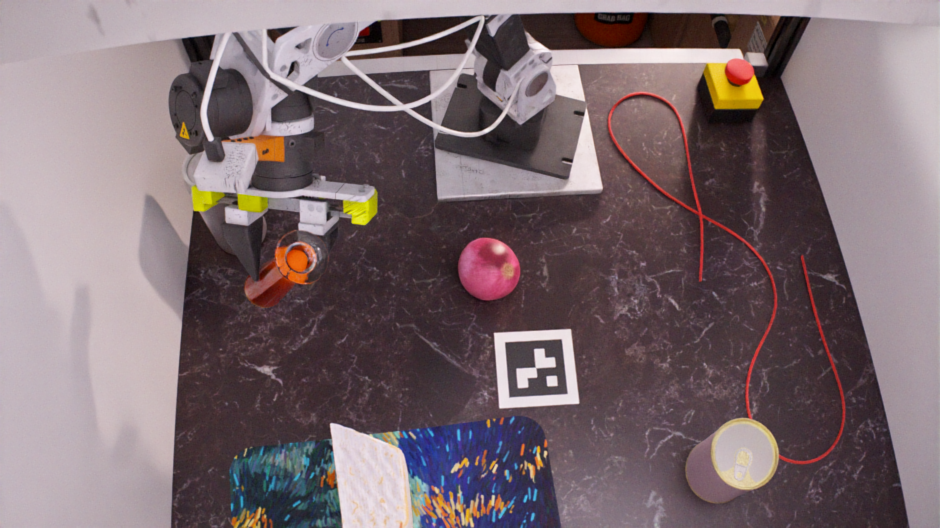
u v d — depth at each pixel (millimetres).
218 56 468
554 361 849
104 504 597
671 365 848
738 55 1074
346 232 920
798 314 879
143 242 752
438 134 963
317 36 532
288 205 633
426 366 844
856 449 800
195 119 536
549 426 814
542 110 912
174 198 859
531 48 822
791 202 953
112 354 652
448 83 625
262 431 805
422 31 2196
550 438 808
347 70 1042
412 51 2158
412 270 898
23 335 491
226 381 830
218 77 527
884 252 815
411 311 874
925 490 727
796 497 776
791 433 810
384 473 730
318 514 762
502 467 790
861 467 790
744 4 97
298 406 819
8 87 478
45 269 533
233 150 501
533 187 939
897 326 793
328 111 1005
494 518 764
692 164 976
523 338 861
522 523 762
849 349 858
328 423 811
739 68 955
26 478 471
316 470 784
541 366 846
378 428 810
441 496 774
